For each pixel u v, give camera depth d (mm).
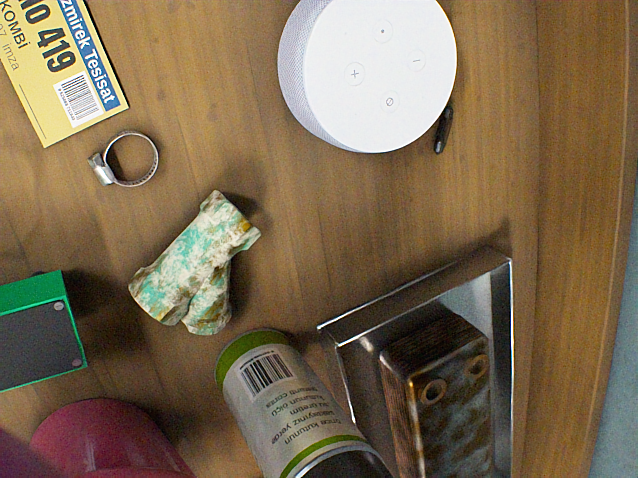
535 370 515
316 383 325
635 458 441
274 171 335
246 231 303
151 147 300
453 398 410
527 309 485
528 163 419
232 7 288
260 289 362
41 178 281
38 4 246
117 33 269
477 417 433
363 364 420
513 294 424
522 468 591
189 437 384
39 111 266
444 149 381
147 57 280
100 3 260
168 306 301
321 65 277
